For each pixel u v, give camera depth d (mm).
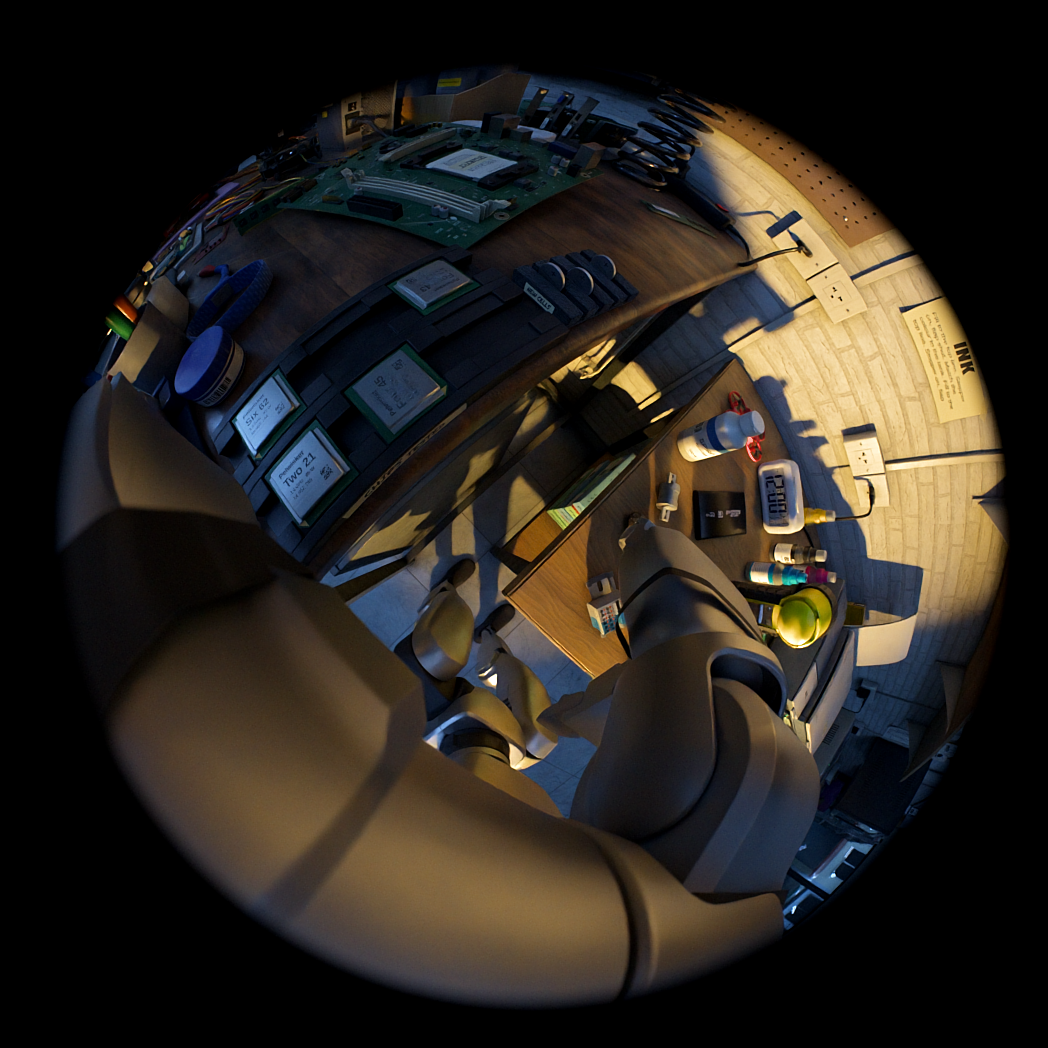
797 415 390
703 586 89
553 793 1149
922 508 182
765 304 279
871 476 279
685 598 86
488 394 127
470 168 88
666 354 559
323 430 99
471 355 121
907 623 220
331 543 111
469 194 101
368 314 104
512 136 75
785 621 222
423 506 572
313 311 99
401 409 105
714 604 83
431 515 777
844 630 351
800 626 201
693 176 141
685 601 85
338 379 101
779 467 367
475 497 914
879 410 207
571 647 331
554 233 133
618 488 343
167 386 54
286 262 86
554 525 911
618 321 147
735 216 171
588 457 1153
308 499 96
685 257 166
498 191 105
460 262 112
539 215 130
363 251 102
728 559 397
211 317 70
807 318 230
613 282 134
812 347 263
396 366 103
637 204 157
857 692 500
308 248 89
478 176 93
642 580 106
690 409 378
